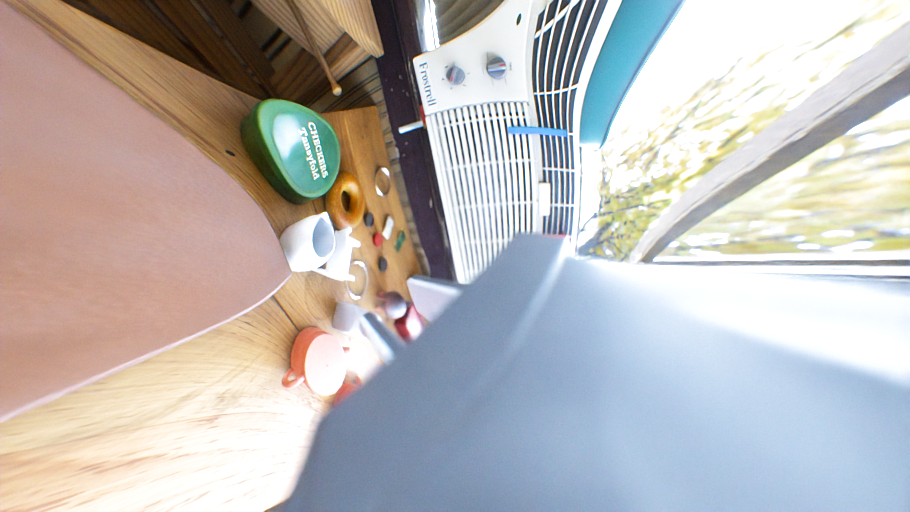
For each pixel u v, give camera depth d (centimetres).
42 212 9.4
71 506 13.4
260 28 38.1
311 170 21.1
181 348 14.3
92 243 9.7
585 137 25.5
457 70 22.5
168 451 14.7
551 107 24.0
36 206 9.4
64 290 9.5
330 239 22.2
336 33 25.3
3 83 9.5
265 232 13.7
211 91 16.1
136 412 13.8
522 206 34.5
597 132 24.3
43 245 9.4
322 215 19.6
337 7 19.9
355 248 38.1
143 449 14.2
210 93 16.0
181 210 10.9
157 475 14.7
